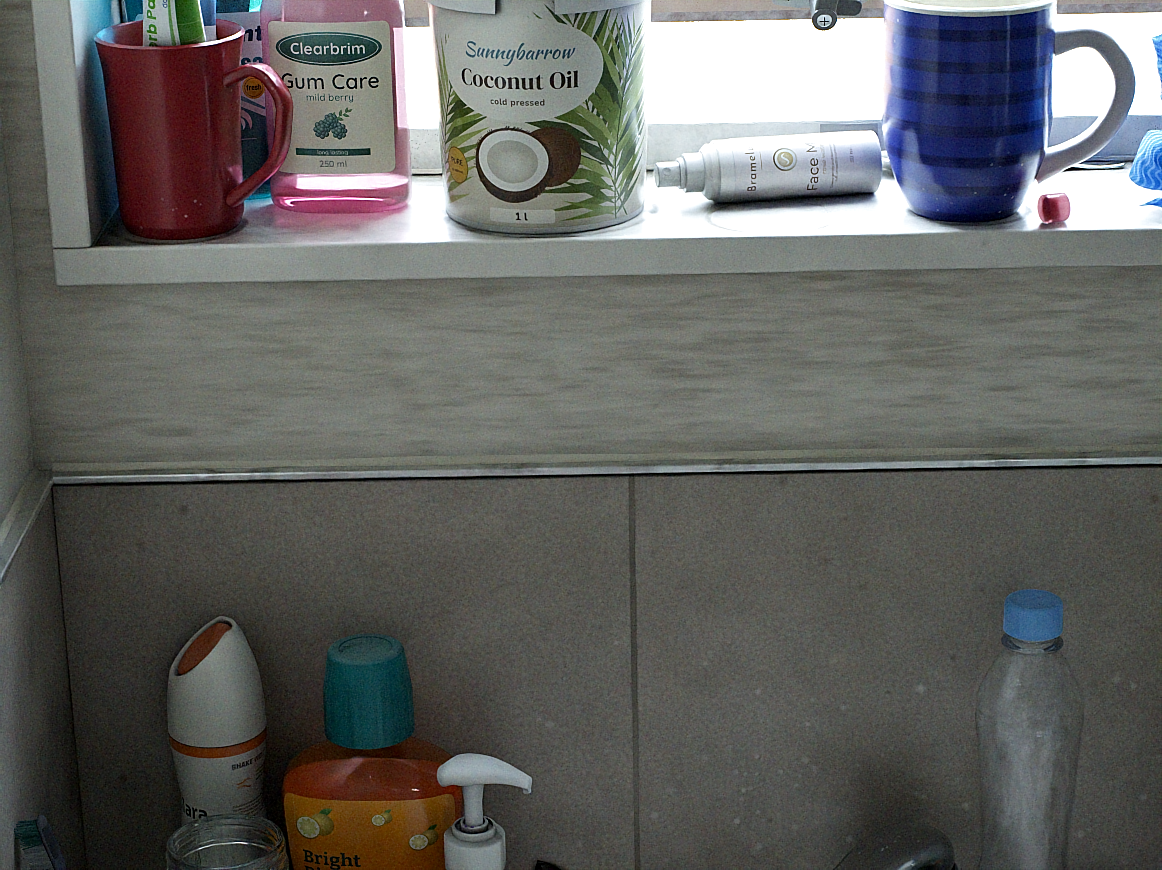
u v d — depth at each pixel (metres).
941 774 1.497
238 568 1.456
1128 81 1.395
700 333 1.421
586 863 1.516
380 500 1.443
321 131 1.430
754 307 1.416
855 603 1.462
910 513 1.444
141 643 1.471
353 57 1.415
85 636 1.470
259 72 1.377
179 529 1.449
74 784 1.489
